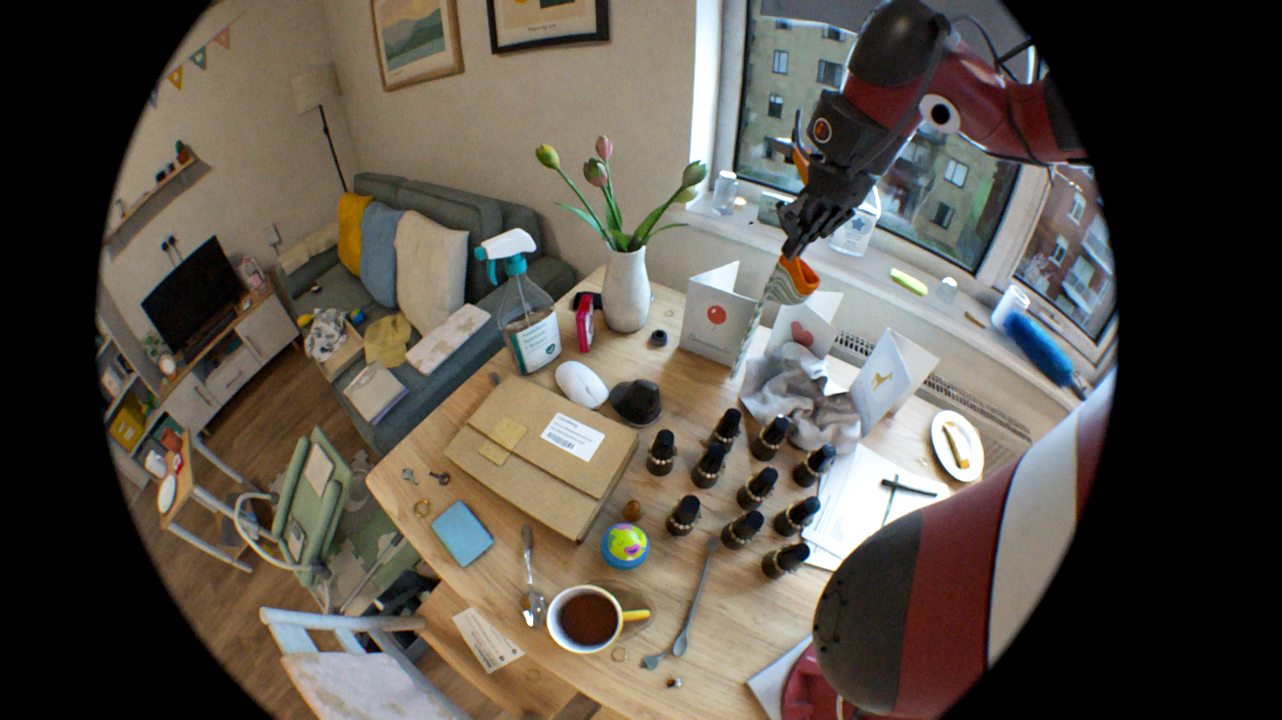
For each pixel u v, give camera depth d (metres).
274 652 0.507
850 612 0.095
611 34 0.643
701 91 0.670
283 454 1.213
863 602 0.090
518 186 1.158
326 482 0.822
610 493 0.474
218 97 0.822
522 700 0.410
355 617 0.356
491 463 0.484
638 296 0.661
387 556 0.957
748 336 0.512
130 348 0.636
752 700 0.244
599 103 0.789
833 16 0.458
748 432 0.546
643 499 0.477
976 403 0.532
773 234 0.763
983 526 0.050
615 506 0.471
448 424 0.574
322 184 1.777
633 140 0.809
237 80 0.881
